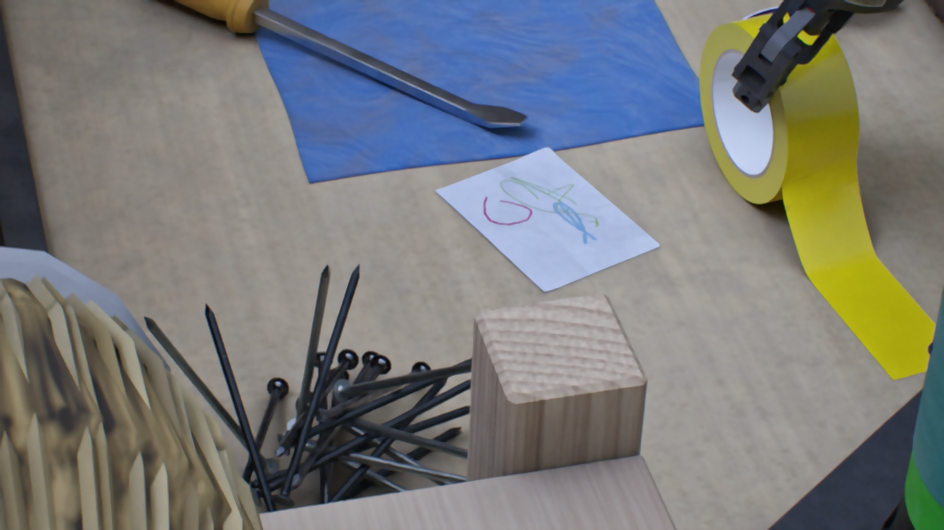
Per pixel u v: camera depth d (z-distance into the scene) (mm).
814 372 1400
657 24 1685
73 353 409
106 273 1447
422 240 1484
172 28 1660
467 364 1239
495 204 1515
